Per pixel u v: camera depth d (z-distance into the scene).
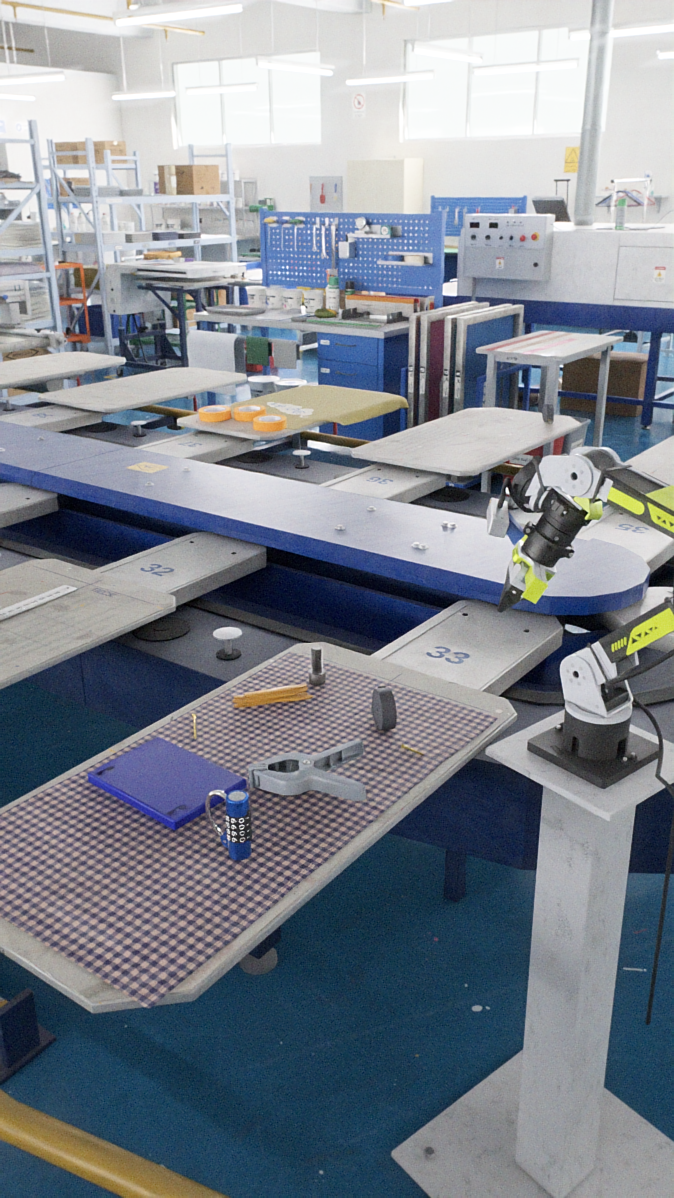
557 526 1.413
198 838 1.336
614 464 1.381
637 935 2.405
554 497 1.413
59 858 1.301
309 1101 1.984
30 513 2.823
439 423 3.579
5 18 13.299
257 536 2.469
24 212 14.902
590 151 7.410
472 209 12.866
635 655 1.438
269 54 14.056
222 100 14.771
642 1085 2.015
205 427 3.563
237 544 2.495
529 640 1.960
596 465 1.352
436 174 13.053
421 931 2.420
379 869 2.636
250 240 15.163
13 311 5.408
